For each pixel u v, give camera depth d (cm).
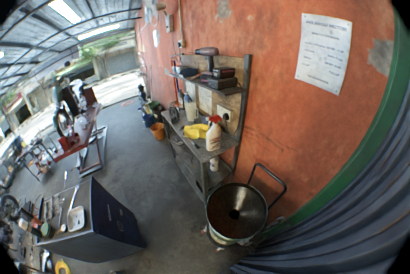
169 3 98.7
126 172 180.4
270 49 48.9
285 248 39.1
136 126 290.6
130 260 80.7
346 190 27.4
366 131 23.2
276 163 73.0
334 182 35.6
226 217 70.9
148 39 216.9
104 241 49.2
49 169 150.1
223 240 72.3
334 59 26.7
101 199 68.7
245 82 67.9
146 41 236.4
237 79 70.4
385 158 11.1
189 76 101.1
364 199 13.7
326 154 42.5
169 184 165.3
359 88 22.2
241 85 71.6
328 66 30.1
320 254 15.6
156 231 112.9
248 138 88.8
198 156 86.0
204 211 133.9
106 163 194.4
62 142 113.7
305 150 52.7
